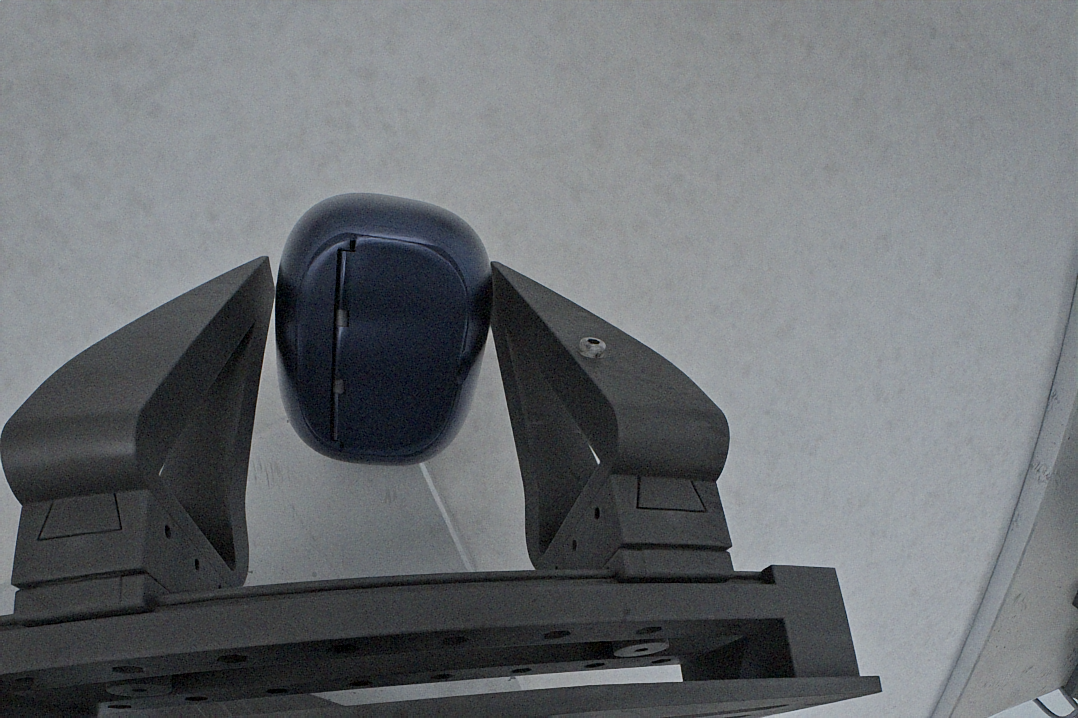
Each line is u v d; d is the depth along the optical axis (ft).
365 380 0.317
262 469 0.508
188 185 0.325
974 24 0.244
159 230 0.347
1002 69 0.273
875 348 0.535
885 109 0.325
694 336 0.516
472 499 0.637
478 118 0.331
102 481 0.176
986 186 0.375
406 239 0.247
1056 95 0.281
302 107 0.299
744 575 0.266
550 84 0.314
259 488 0.523
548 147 0.358
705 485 0.251
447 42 0.277
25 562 0.171
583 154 0.365
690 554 0.245
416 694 0.802
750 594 0.254
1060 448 0.605
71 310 0.374
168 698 0.263
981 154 0.348
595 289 0.468
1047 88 0.278
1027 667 1.045
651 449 0.229
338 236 0.238
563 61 0.299
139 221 0.335
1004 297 0.477
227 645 0.193
